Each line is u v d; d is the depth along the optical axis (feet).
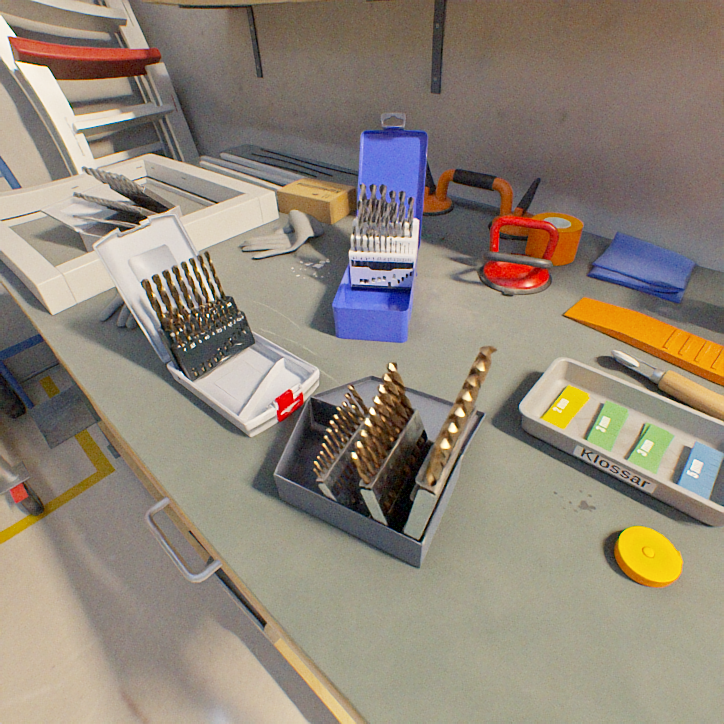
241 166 4.045
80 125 4.511
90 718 3.311
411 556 1.222
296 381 1.860
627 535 1.241
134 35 5.044
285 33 3.810
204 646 3.598
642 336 1.931
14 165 5.087
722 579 1.187
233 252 2.833
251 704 3.276
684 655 1.063
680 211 2.467
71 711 3.358
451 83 3.031
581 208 2.863
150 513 1.771
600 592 1.168
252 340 1.968
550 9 2.431
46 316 2.359
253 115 4.703
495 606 1.160
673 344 1.881
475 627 1.123
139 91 5.645
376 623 1.143
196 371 1.808
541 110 2.716
